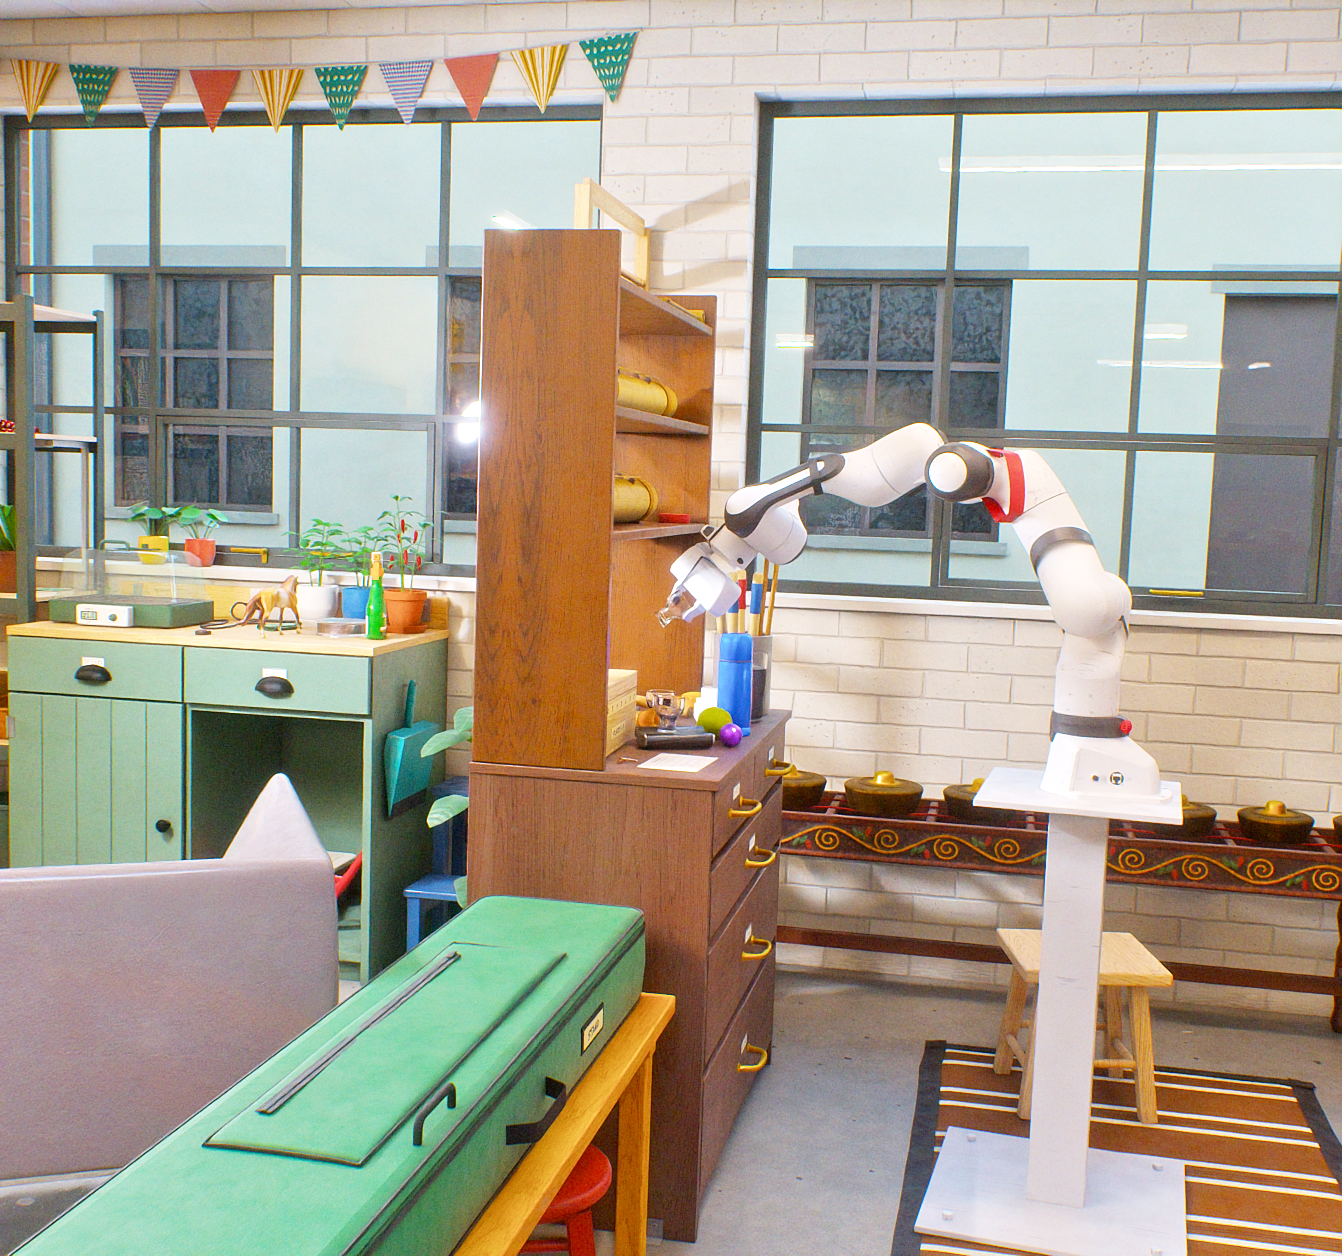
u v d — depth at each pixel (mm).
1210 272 3893
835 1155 2984
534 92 4099
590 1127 2035
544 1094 1965
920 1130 3112
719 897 2656
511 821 2619
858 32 3919
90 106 4372
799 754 4120
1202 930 3941
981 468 2697
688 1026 2586
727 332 4059
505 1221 1755
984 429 4045
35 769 3995
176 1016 2167
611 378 2511
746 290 4040
